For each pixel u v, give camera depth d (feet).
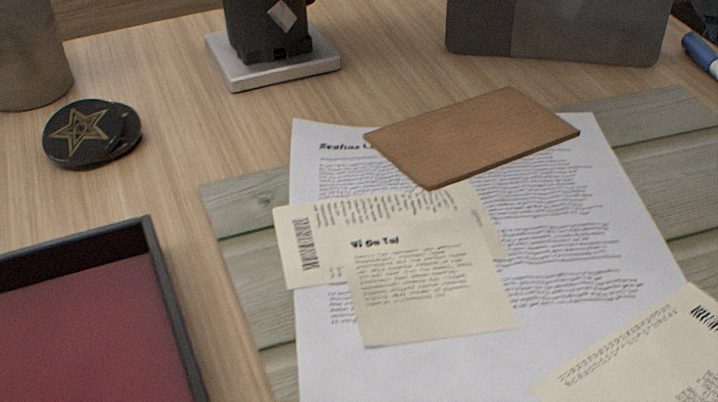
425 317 1.261
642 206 1.443
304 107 1.727
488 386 1.166
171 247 1.419
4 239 1.454
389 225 1.414
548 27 1.785
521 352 1.209
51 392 1.171
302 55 1.811
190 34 1.996
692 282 1.308
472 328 1.242
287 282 1.324
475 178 1.509
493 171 1.524
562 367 1.184
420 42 1.923
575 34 1.788
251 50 1.769
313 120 1.689
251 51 1.765
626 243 1.374
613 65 1.833
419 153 1.547
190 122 1.702
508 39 1.824
